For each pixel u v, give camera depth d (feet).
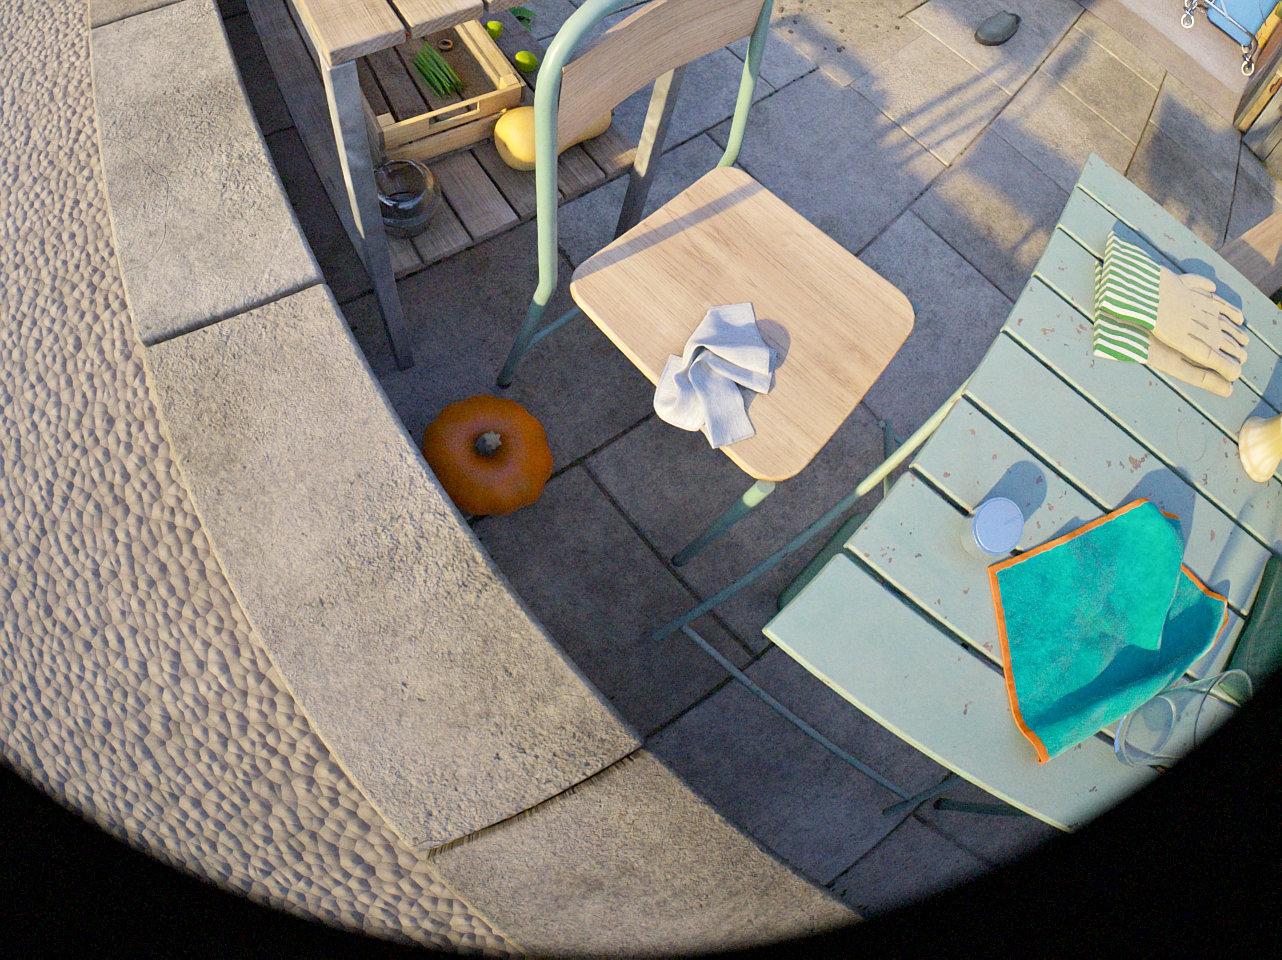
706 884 0.568
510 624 1.358
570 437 3.269
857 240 4.597
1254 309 1.512
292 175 4.466
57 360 2.877
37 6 5.376
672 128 5.362
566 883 0.583
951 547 1.056
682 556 2.559
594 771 0.955
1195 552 0.837
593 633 2.315
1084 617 0.796
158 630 1.796
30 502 2.075
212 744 1.336
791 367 2.314
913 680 0.780
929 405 3.480
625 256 2.691
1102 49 7.109
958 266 4.419
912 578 1.004
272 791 1.205
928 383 3.617
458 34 4.298
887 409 3.474
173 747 1.227
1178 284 1.571
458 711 1.088
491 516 2.820
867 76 6.162
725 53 6.200
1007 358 1.494
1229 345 1.335
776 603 2.464
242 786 1.173
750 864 0.624
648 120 3.531
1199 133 5.911
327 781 1.354
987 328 3.957
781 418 2.131
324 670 1.116
